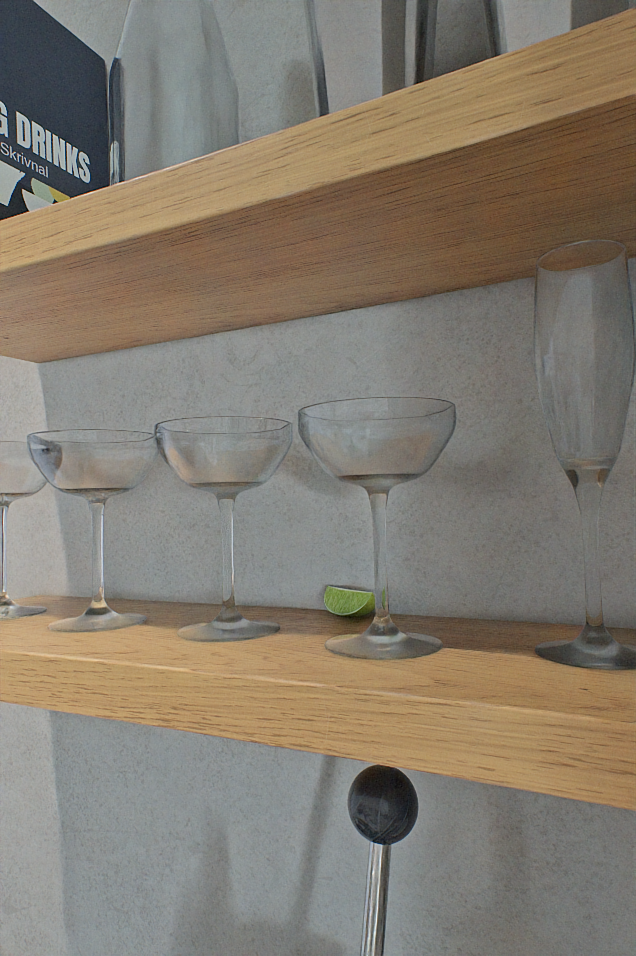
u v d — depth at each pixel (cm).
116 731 64.6
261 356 57.7
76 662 39.7
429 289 49.1
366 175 31.8
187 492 61.2
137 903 62.9
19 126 56.2
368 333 53.0
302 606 55.4
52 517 69.3
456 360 49.7
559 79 27.6
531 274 46.5
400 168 31.2
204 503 60.3
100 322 55.4
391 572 51.8
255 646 41.0
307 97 56.0
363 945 35.7
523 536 47.2
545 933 46.2
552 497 46.3
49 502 69.5
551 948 46.0
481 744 28.5
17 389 72.1
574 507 45.7
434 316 50.5
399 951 51.0
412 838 50.6
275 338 57.1
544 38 34.7
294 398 56.1
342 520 53.8
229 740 58.5
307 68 56.1
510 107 28.5
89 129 63.3
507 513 47.7
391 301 51.7
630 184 33.7
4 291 47.2
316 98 41.7
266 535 57.1
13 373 72.4
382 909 36.1
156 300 49.9
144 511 63.5
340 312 54.2
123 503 64.8
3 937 71.1
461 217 36.8
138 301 50.1
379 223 37.2
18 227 42.7
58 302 49.9
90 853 65.8
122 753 64.2
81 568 67.2
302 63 56.3
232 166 35.1
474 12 49.6
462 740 28.9
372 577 52.5
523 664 34.9
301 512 55.6
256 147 34.4
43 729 69.2
